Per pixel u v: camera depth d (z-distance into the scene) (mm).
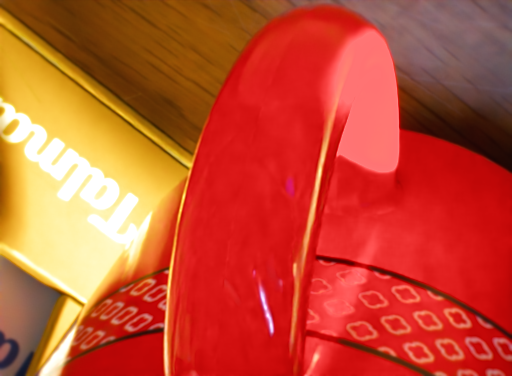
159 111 271
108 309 157
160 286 154
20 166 249
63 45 263
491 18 226
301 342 115
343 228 158
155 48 256
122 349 142
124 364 138
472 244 162
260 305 111
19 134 250
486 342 146
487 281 157
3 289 247
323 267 150
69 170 256
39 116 255
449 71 239
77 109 262
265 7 239
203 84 261
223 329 111
